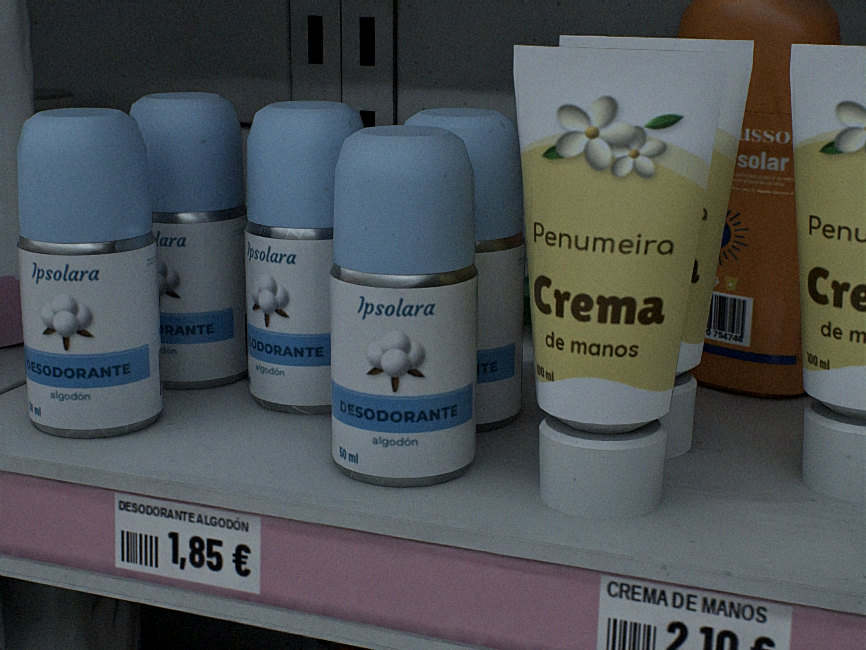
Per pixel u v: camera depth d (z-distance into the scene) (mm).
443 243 430
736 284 528
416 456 442
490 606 418
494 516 425
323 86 790
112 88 842
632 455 418
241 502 440
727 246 527
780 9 501
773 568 388
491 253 480
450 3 753
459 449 450
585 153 410
